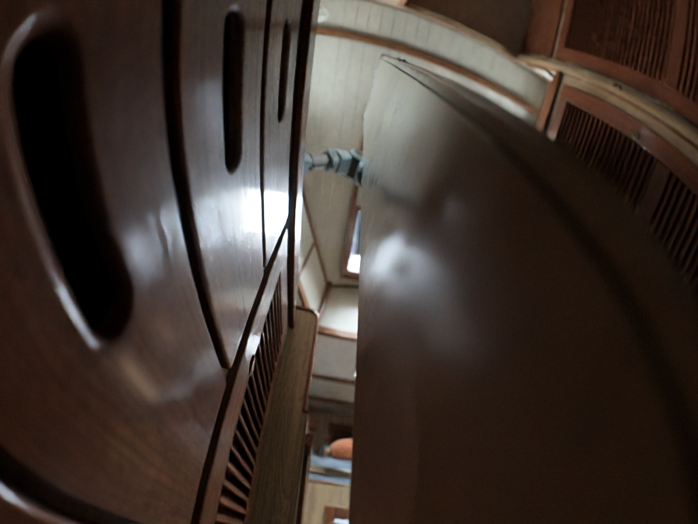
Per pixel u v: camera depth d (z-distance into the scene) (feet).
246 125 0.820
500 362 0.241
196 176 0.563
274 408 2.080
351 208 5.667
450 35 3.857
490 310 0.281
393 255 0.735
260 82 0.853
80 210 0.653
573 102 2.194
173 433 0.507
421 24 3.828
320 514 3.634
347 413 8.344
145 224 0.390
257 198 1.095
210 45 0.471
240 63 0.671
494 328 0.266
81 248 0.772
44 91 0.354
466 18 3.619
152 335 0.437
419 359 0.435
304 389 2.273
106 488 0.223
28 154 0.471
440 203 0.492
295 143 1.656
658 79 0.876
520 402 0.195
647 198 1.179
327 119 4.875
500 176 0.307
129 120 0.291
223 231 0.786
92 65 0.176
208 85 0.518
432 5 3.598
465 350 0.312
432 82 0.706
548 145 0.232
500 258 0.282
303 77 1.420
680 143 0.705
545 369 0.177
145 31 0.258
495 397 0.232
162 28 0.328
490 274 0.296
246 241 1.032
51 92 0.369
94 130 0.218
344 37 3.972
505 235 0.280
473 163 0.387
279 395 2.176
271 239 1.456
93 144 0.224
